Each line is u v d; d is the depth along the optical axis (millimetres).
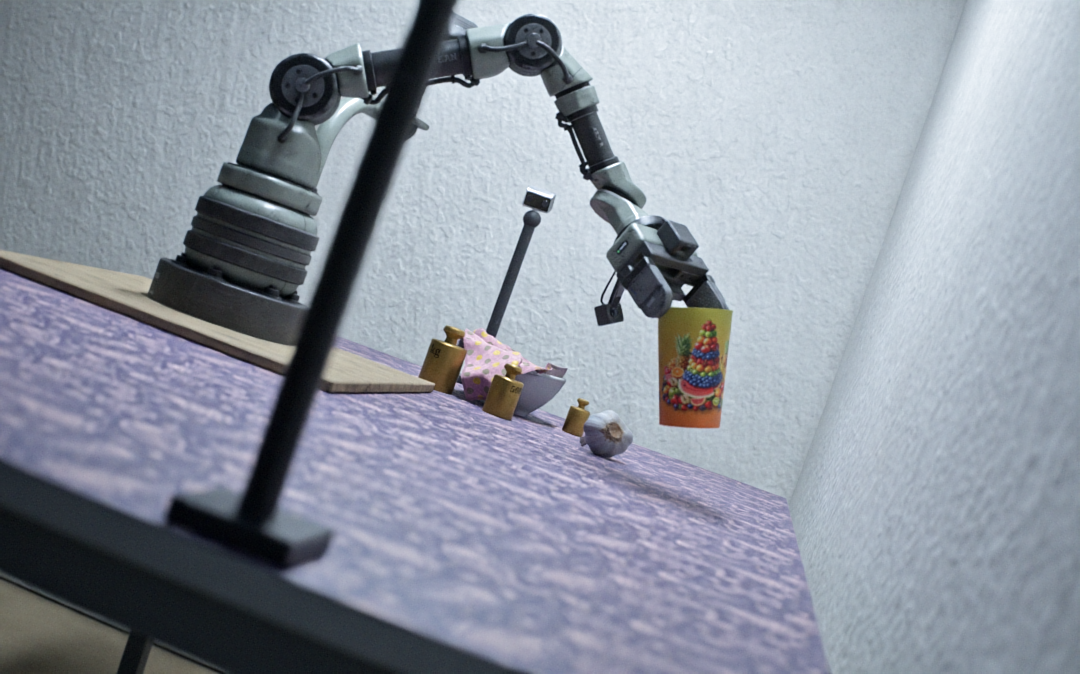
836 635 1228
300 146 1499
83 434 705
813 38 2467
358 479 878
